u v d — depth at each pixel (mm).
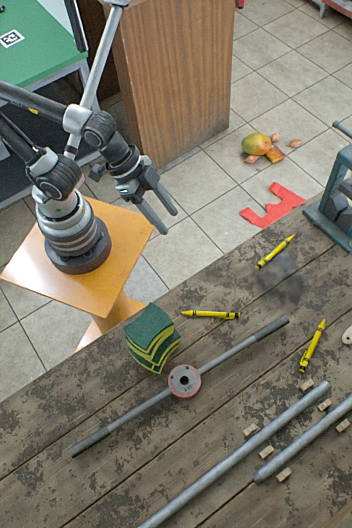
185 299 1067
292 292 1053
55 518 858
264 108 2579
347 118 2486
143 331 859
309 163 2348
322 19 2954
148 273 2096
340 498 836
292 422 910
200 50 1987
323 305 1031
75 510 862
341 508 823
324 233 1127
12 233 2279
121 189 784
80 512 862
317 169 2323
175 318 1044
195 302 1061
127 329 864
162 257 2134
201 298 1065
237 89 2679
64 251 1086
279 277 1076
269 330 977
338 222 1103
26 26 1899
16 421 956
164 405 947
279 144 2432
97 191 2373
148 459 897
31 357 1935
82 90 2589
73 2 1607
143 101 2005
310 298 1042
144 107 2035
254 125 2519
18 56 1797
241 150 2433
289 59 2778
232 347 998
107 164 793
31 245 1207
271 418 917
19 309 2057
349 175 2286
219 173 2366
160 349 924
